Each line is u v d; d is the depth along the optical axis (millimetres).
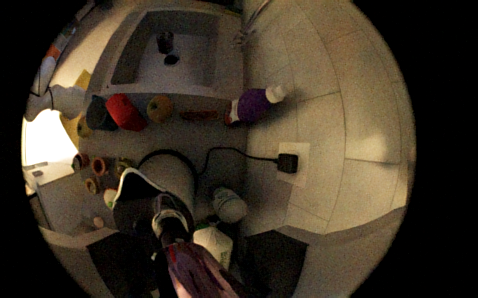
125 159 274
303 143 190
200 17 351
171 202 70
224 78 364
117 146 280
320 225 127
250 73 373
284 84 229
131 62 345
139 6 212
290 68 203
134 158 299
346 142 108
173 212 50
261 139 321
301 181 187
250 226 330
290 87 213
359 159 86
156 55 436
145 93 298
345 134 110
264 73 297
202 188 361
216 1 305
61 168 477
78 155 203
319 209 139
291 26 158
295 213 187
